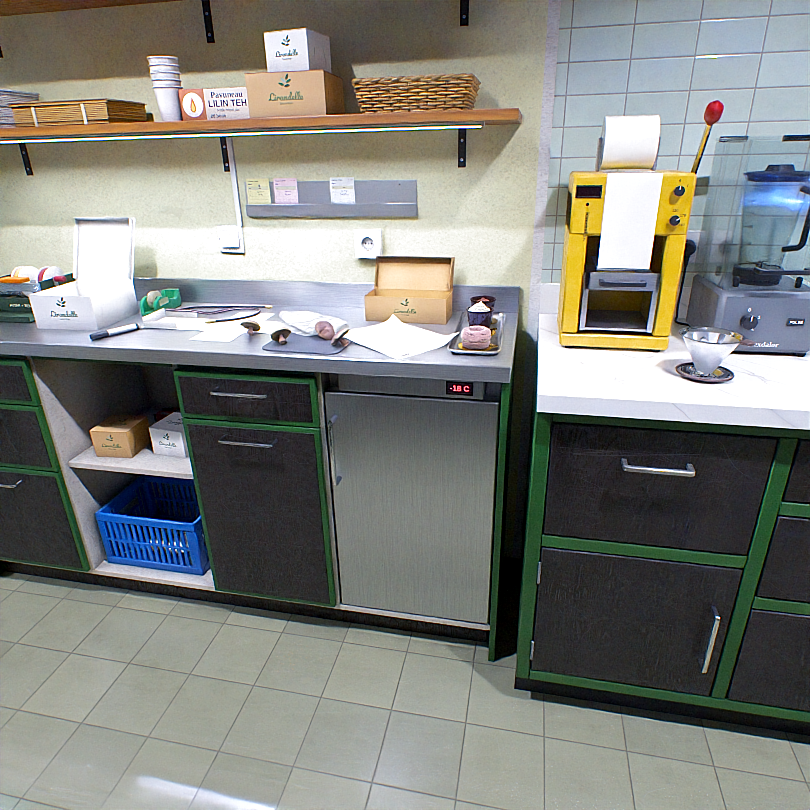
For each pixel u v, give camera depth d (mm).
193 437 1591
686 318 1547
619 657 1417
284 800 1335
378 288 1750
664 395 1141
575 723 1499
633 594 1337
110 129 1531
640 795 1328
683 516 1232
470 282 1750
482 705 1554
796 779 1353
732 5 1359
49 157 1878
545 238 1652
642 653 1398
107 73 1732
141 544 1887
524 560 1382
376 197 1706
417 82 1367
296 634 1799
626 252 1296
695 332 1250
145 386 2122
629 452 1201
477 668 1666
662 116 1476
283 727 1507
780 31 1359
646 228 1268
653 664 1404
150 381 2109
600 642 1411
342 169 1698
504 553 2115
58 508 1815
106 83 1744
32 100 1763
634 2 1396
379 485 1546
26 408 1681
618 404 1135
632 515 1257
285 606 1871
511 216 1651
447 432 1441
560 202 1607
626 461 1197
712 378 1194
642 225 1268
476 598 1629
